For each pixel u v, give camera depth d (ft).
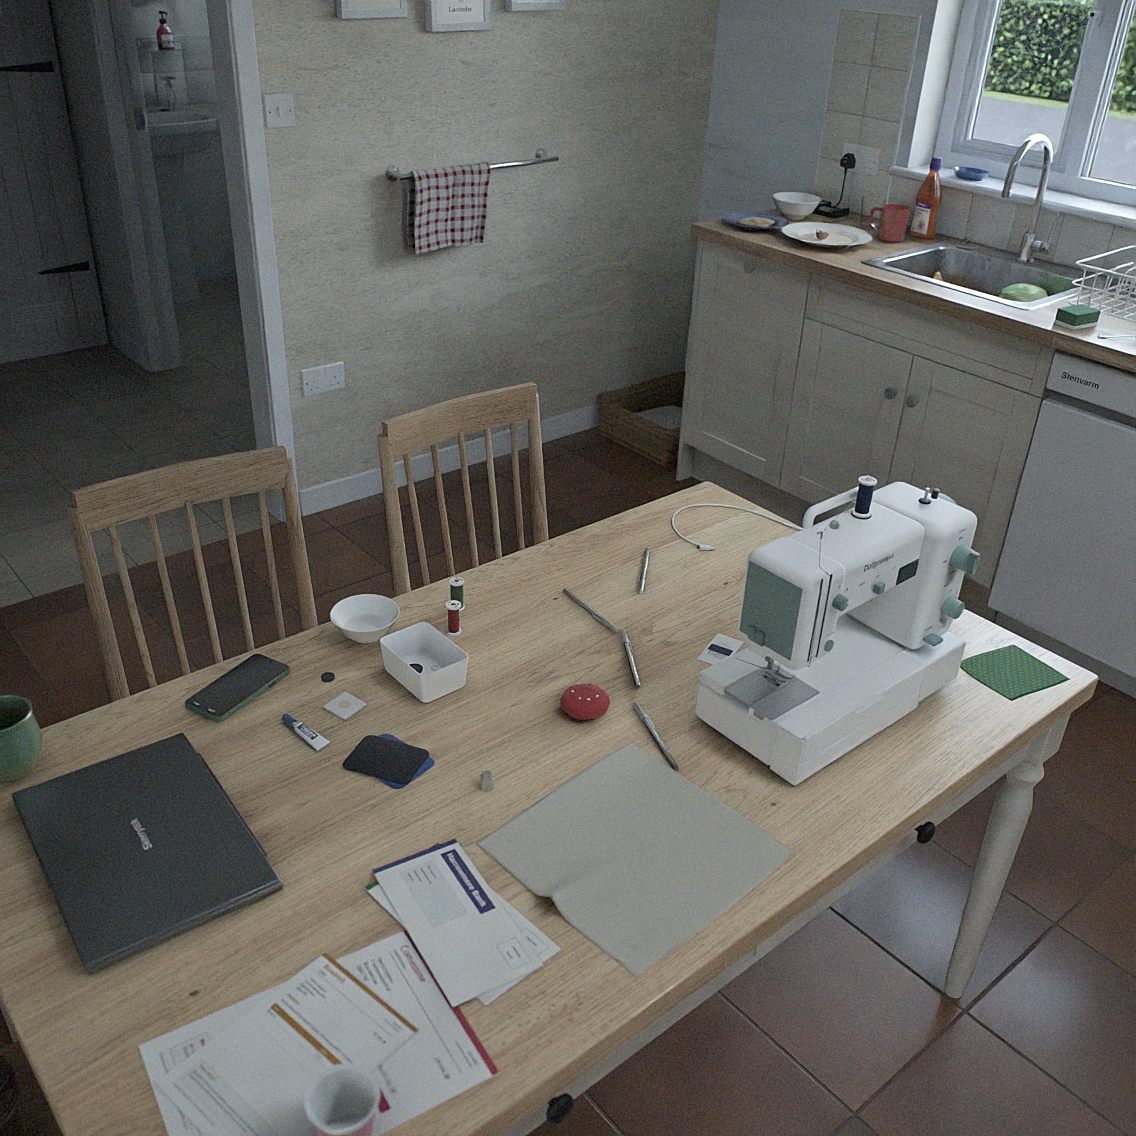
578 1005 3.871
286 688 5.357
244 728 5.088
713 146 13.544
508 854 4.472
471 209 11.413
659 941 4.124
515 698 5.360
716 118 13.380
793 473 11.683
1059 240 10.633
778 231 11.401
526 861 4.443
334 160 10.566
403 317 11.802
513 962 4.001
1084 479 9.178
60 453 13.075
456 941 4.071
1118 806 8.506
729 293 11.645
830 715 4.889
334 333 11.339
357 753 4.954
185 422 13.979
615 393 14.132
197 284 18.271
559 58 11.735
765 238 11.130
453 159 11.405
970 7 11.062
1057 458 9.304
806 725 4.821
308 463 11.782
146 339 15.167
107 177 14.463
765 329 11.417
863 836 4.644
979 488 10.056
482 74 11.217
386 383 12.009
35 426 13.699
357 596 5.835
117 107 13.714
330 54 10.118
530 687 5.440
